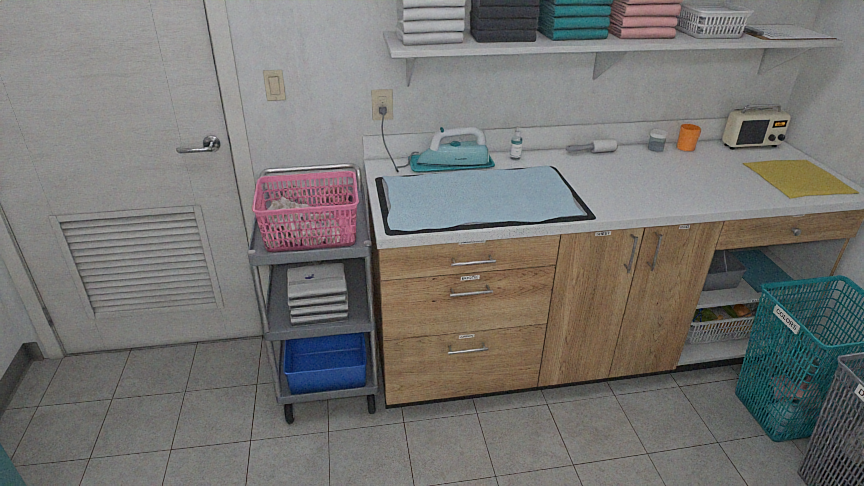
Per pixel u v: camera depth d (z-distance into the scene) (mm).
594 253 2039
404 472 2135
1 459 1451
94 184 2222
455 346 2169
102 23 1927
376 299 2384
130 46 1981
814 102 2386
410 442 2251
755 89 2472
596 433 2292
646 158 2373
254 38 2035
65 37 1930
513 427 2316
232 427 2301
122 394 2439
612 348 2318
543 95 2330
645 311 2237
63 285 2434
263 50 2062
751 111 2426
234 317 2669
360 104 2228
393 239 1833
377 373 2236
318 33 2062
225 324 2682
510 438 2270
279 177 2025
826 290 2281
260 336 2764
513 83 2283
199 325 2661
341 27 2064
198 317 2636
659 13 1983
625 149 2450
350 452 2208
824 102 2335
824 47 2308
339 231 2015
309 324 2103
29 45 1924
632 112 2436
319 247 1935
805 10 2312
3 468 1456
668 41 2012
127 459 2163
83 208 2267
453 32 1918
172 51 2014
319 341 2425
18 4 1852
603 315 2210
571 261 2042
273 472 2128
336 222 2040
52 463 2139
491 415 2368
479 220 1907
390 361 2156
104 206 2277
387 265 1922
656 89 2397
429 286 1997
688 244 2090
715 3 2187
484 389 2323
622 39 2025
